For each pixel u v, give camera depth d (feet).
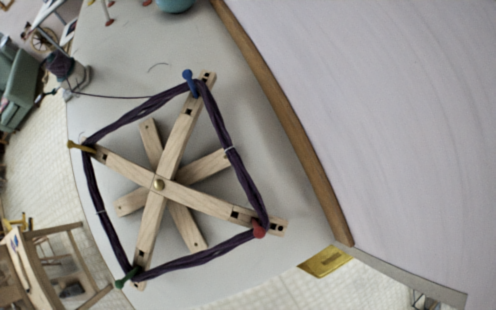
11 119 2.318
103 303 2.876
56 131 3.557
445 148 0.355
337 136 0.921
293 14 0.737
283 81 1.212
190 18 1.571
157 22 1.522
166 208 1.252
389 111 0.535
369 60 0.513
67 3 2.595
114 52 1.403
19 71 2.051
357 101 0.672
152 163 1.221
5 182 2.491
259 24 1.090
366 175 0.806
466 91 0.232
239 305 3.562
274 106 1.429
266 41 1.136
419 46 0.312
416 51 0.330
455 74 0.246
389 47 0.410
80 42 1.366
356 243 1.143
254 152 1.410
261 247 1.291
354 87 0.651
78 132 1.223
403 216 0.620
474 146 0.250
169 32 1.512
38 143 3.323
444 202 0.391
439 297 0.375
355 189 0.945
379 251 0.873
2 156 2.584
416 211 0.536
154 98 1.073
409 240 0.602
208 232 1.264
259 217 1.053
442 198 0.399
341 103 0.775
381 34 0.410
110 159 1.049
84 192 1.149
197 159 1.347
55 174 3.350
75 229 3.219
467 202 0.293
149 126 1.262
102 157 1.042
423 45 0.299
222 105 1.442
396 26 0.344
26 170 3.020
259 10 0.984
